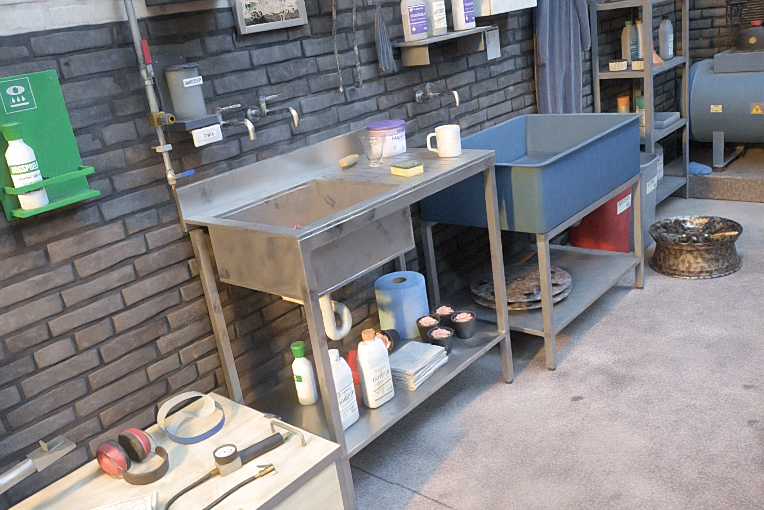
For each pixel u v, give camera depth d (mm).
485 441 2335
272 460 1764
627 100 4022
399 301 2571
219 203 2175
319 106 2464
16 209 1739
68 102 1821
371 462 2315
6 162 1717
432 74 2907
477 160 2305
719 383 2458
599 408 2419
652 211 3699
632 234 3666
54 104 1786
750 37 4012
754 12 4053
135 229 1999
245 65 2214
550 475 2129
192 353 2191
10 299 1769
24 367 1814
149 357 2081
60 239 1848
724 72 4149
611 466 2129
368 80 2636
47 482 1895
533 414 2441
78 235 1881
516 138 3330
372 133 2503
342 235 1878
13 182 1735
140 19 1941
